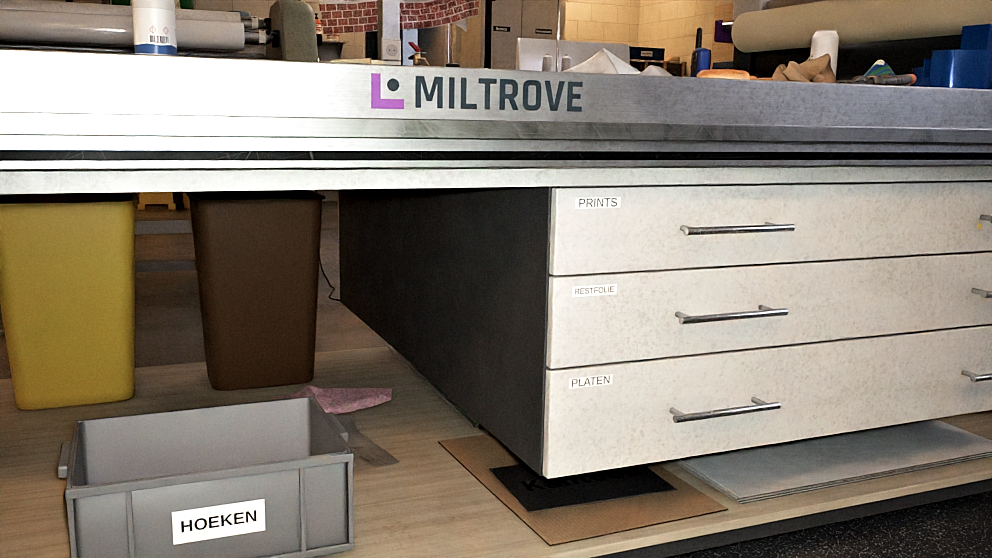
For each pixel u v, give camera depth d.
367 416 2.030
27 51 0.919
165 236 5.901
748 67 3.102
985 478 1.785
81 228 1.975
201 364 2.415
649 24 9.183
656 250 1.344
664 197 1.333
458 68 1.102
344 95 1.053
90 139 0.956
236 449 1.586
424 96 1.091
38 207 1.932
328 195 8.412
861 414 1.573
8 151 0.928
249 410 1.582
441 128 1.095
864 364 1.555
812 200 1.444
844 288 1.505
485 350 1.540
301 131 1.029
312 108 1.041
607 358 1.344
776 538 1.820
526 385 1.388
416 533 1.471
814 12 2.520
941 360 1.628
